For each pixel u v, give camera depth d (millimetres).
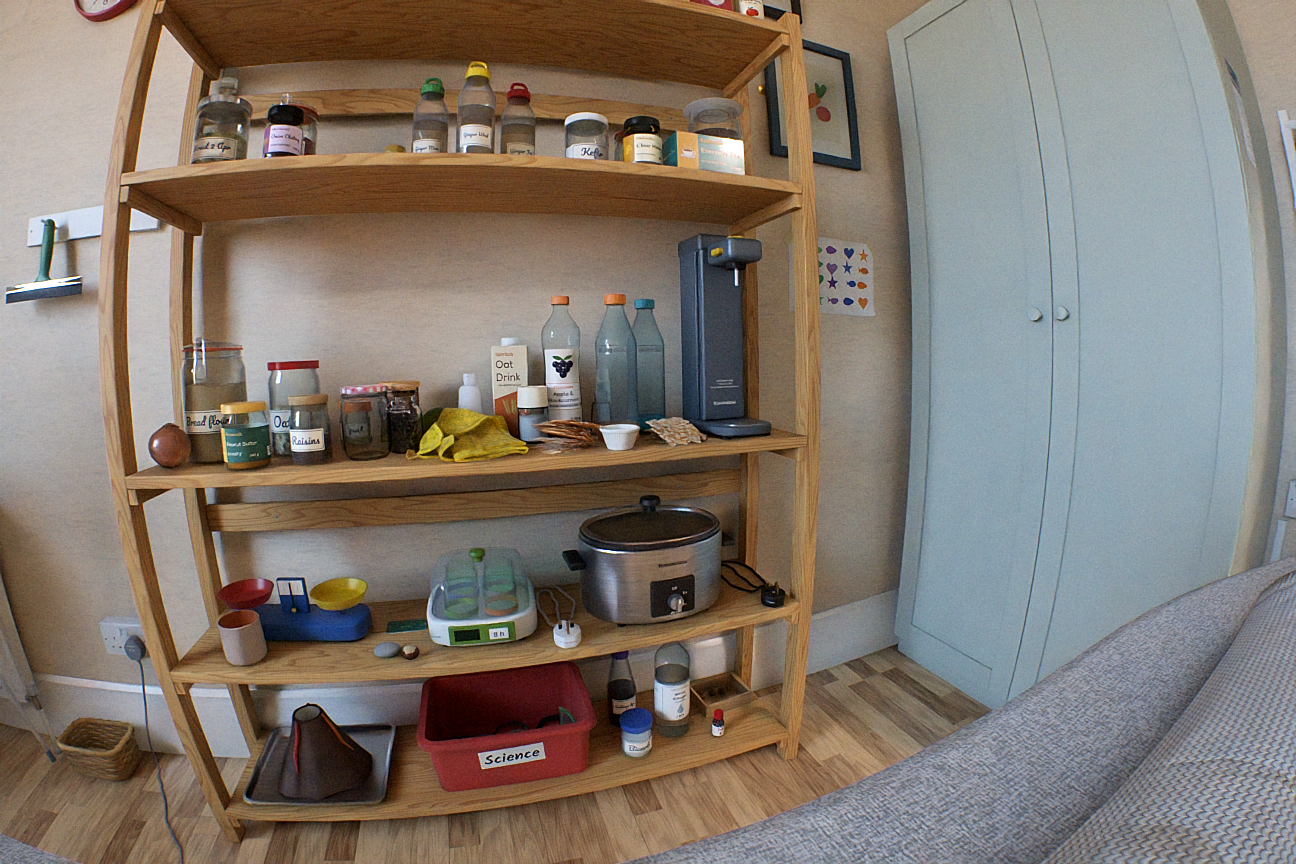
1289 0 453
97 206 782
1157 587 726
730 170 918
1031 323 1024
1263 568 121
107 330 606
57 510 794
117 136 578
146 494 664
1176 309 701
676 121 1155
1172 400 719
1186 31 547
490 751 870
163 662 651
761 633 1352
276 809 723
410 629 920
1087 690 96
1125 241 788
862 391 1416
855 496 1434
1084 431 911
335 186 795
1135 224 761
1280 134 625
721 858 71
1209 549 626
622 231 1175
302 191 794
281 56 856
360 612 899
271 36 779
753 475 1242
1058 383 965
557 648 880
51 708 746
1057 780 72
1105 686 95
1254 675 53
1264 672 51
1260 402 579
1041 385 1008
